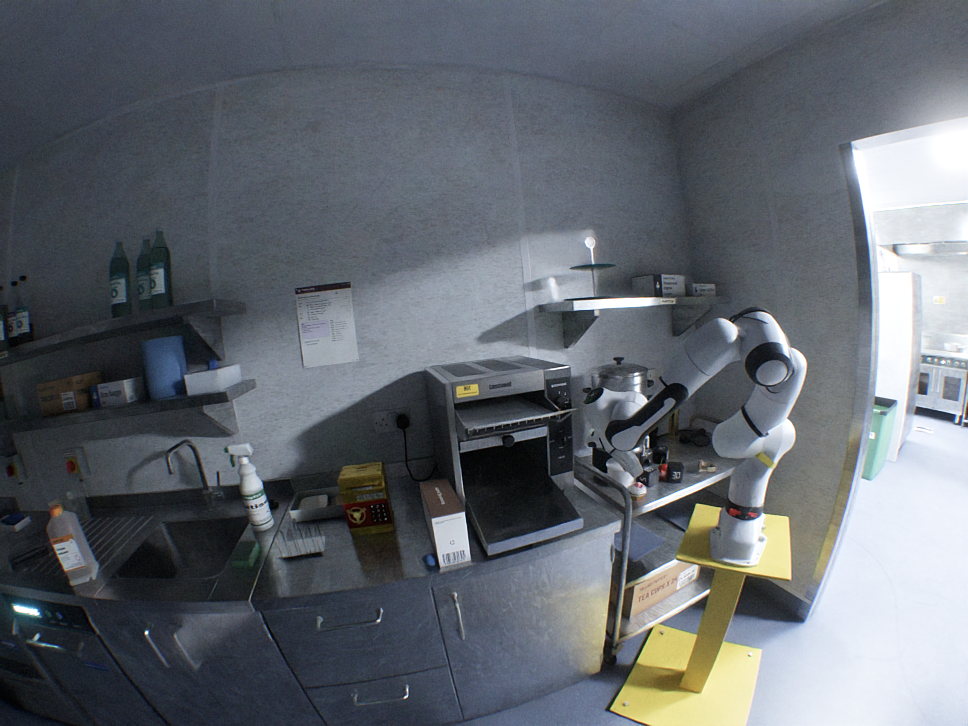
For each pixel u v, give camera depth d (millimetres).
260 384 1191
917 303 1928
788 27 695
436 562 831
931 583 823
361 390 1308
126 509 1010
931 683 406
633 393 939
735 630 1213
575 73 1294
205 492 1063
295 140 1098
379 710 826
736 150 1264
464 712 920
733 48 936
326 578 765
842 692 653
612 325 1593
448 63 1192
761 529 823
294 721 747
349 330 1262
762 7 649
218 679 664
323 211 1177
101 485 994
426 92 1210
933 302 2632
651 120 1532
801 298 1146
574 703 1061
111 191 875
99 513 939
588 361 1578
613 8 852
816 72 748
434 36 1012
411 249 1294
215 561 1036
